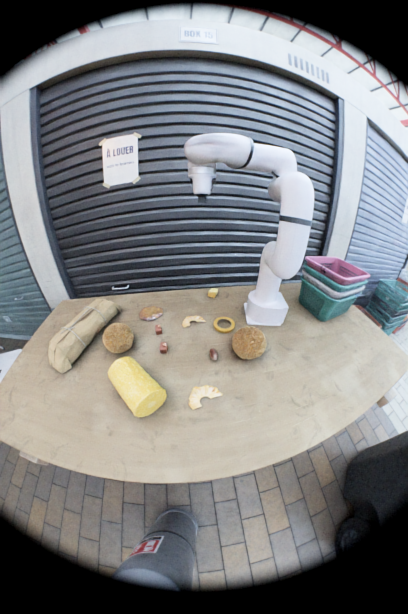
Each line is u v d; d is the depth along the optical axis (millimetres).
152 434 243
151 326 535
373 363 315
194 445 228
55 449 163
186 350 449
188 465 192
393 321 950
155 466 186
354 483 246
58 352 331
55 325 510
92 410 267
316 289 506
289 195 252
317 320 532
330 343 425
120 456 192
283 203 270
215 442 232
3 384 237
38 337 440
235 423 266
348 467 359
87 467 155
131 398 248
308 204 248
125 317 574
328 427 212
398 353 309
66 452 166
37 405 232
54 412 234
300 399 290
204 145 248
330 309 473
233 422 268
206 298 681
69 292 971
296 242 296
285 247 313
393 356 308
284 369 372
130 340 425
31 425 184
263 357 415
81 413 254
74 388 306
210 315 585
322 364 363
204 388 340
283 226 293
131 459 191
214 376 374
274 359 405
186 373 382
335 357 374
